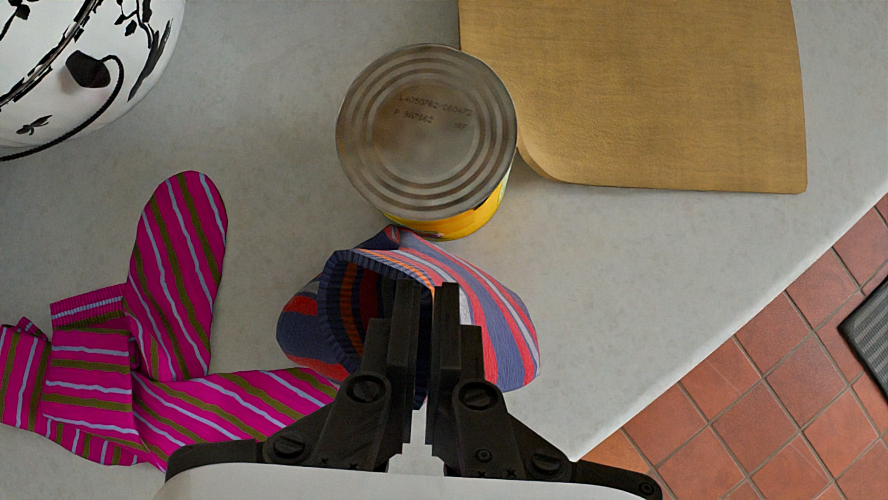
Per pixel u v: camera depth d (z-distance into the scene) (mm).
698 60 327
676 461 1194
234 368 342
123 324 344
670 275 331
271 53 354
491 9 334
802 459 1175
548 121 327
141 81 300
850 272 1198
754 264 328
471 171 240
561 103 330
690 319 328
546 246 336
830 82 333
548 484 107
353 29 352
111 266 351
